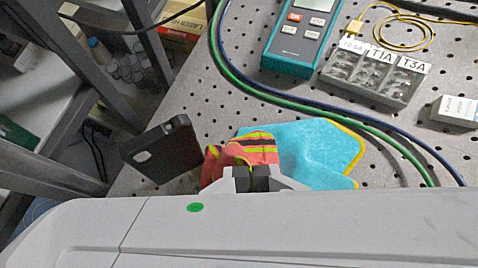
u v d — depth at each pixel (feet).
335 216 0.331
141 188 1.351
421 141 1.103
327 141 1.208
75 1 1.896
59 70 1.703
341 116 1.214
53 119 1.601
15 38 1.735
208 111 1.390
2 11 2.917
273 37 1.320
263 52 1.302
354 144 1.180
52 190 1.266
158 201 0.436
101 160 3.182
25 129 1.527
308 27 1.294
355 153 1.169
